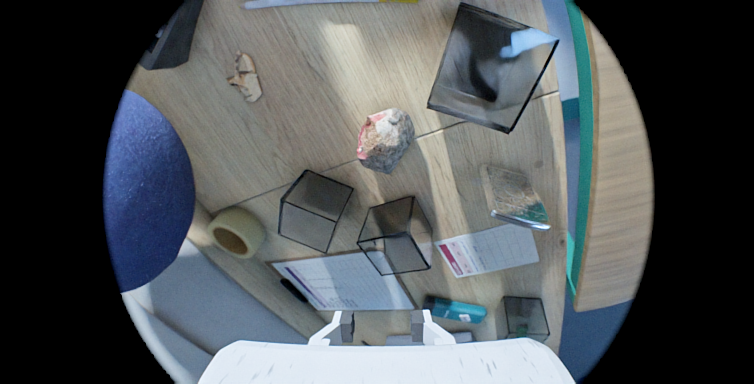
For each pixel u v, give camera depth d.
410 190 0.346
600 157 0.225
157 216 0.193
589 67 0.195
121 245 0.160
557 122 0.247
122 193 0.158
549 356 0.114
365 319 0.639
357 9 0.223
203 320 0.436
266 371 0.117
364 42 0.241
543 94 0.234
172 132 0.233
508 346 0.128
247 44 0.263
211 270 0.480
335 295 0.580
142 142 0.181
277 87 0.290
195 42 0.269
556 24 0.622
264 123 0.326
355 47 0.246
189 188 0.246
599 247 0.294
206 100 0.321
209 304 0.456
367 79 0.265
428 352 0.130
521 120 0.256
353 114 0.293
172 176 0.213
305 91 0.287
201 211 0.472
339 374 0.117
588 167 0.260
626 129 0.200
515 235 0.355
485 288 0.451
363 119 0.295
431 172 0.321
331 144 0.326
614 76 0.176
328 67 0.264
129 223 0.165
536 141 0.266
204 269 0.467
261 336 0.540
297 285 0.590
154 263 0.205
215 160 0.390
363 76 0.263
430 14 0.214
